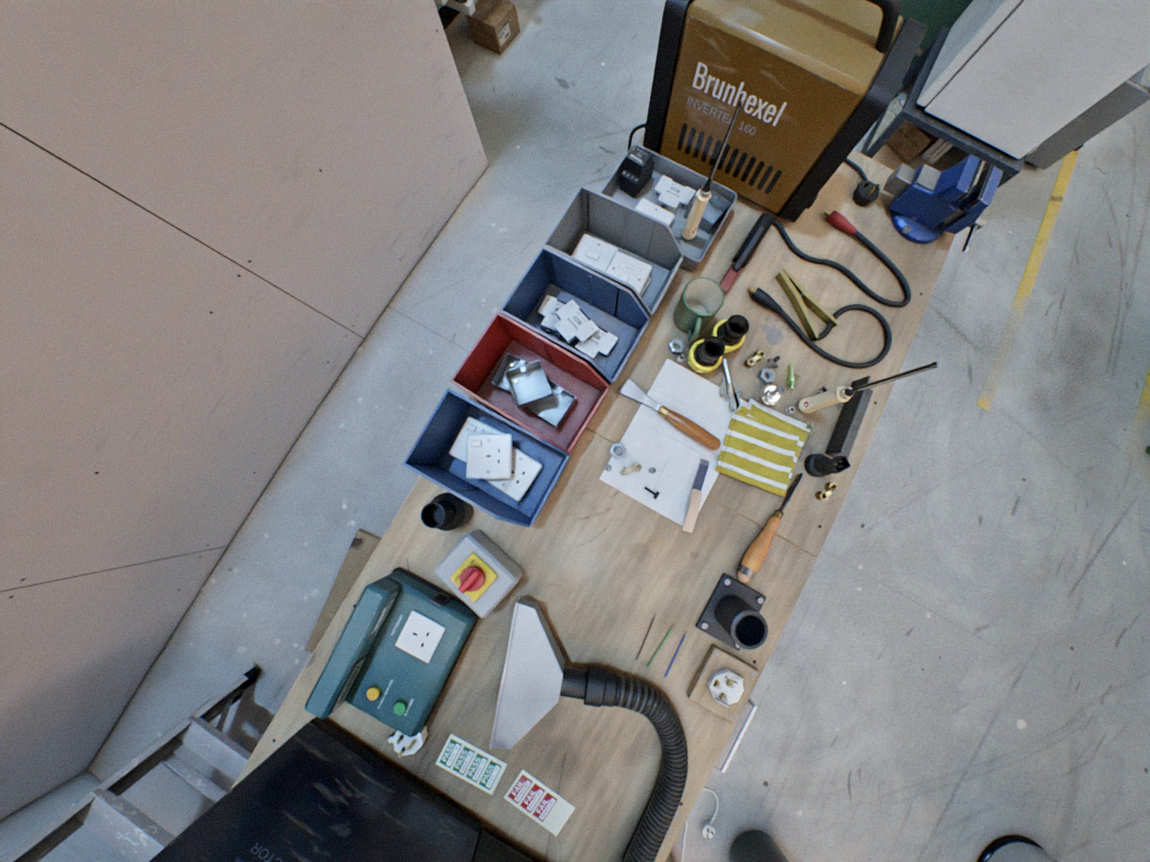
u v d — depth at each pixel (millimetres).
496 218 1840
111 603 1211
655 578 688
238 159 940
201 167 880
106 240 793
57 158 674
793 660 1545
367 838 502
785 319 754
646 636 670
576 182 1875
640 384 743
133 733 1464
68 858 1209
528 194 1862
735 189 782
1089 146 1964
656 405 722
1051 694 1528
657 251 736
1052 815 1453
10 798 1189
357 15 1004
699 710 654
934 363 437
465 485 667
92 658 1237
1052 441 1701
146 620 1370
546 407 729
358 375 1712
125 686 1420
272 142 989
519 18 2041
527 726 589
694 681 653
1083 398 1735
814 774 1476
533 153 1900
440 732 643
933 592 1591
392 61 1162
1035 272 1835
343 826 500
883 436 1695
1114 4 1002
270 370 1355
